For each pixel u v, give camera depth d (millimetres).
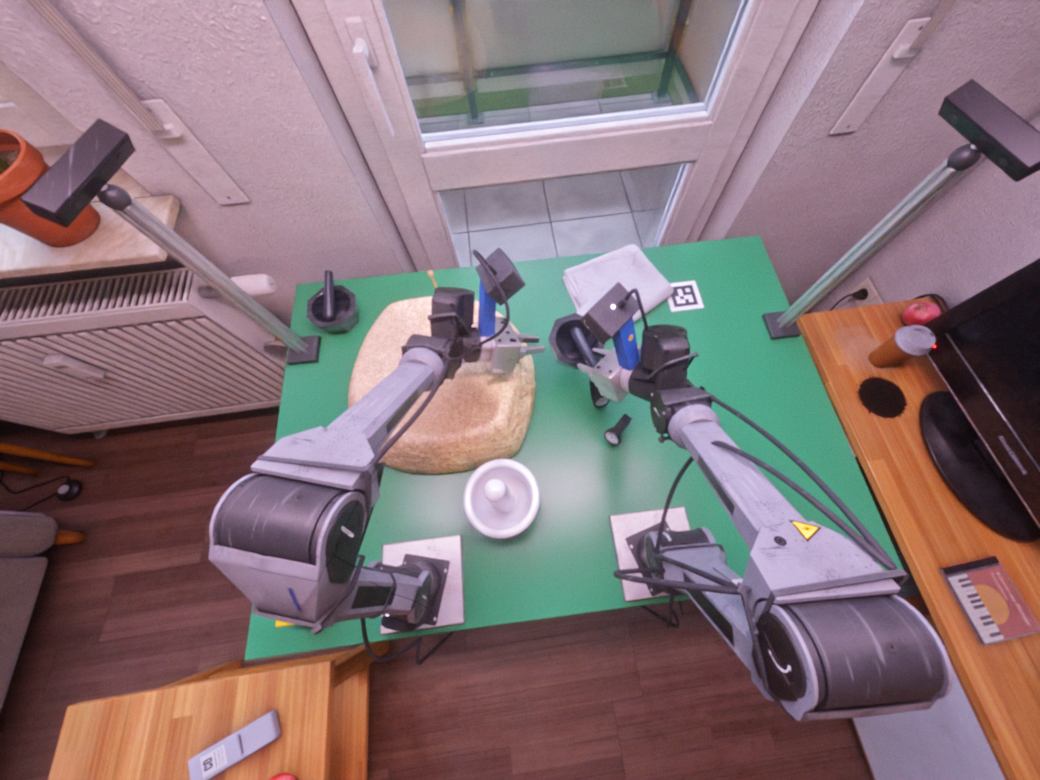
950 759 835
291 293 1054
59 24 505
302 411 764
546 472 713
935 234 1098
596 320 488
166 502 1402
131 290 858
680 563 375
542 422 749
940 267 1096
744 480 342
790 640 237
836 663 224
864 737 1065
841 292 1427
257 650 617
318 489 284
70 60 556
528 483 637
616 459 720
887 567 259
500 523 645
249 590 286
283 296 1061
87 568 1326
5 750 1152
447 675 1198
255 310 658
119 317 855
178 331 942
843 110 790
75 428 1328
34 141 714
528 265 888
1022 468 812
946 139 895
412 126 783
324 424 754
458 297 524
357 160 800
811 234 1135
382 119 697
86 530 1372
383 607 424
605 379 573
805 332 1061
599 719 1153
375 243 934
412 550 652
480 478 641
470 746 1134
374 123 761
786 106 807
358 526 303
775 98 834
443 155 839
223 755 783
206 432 1497
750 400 759
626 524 662
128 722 826
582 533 674
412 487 707
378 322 701
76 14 515
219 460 1456
